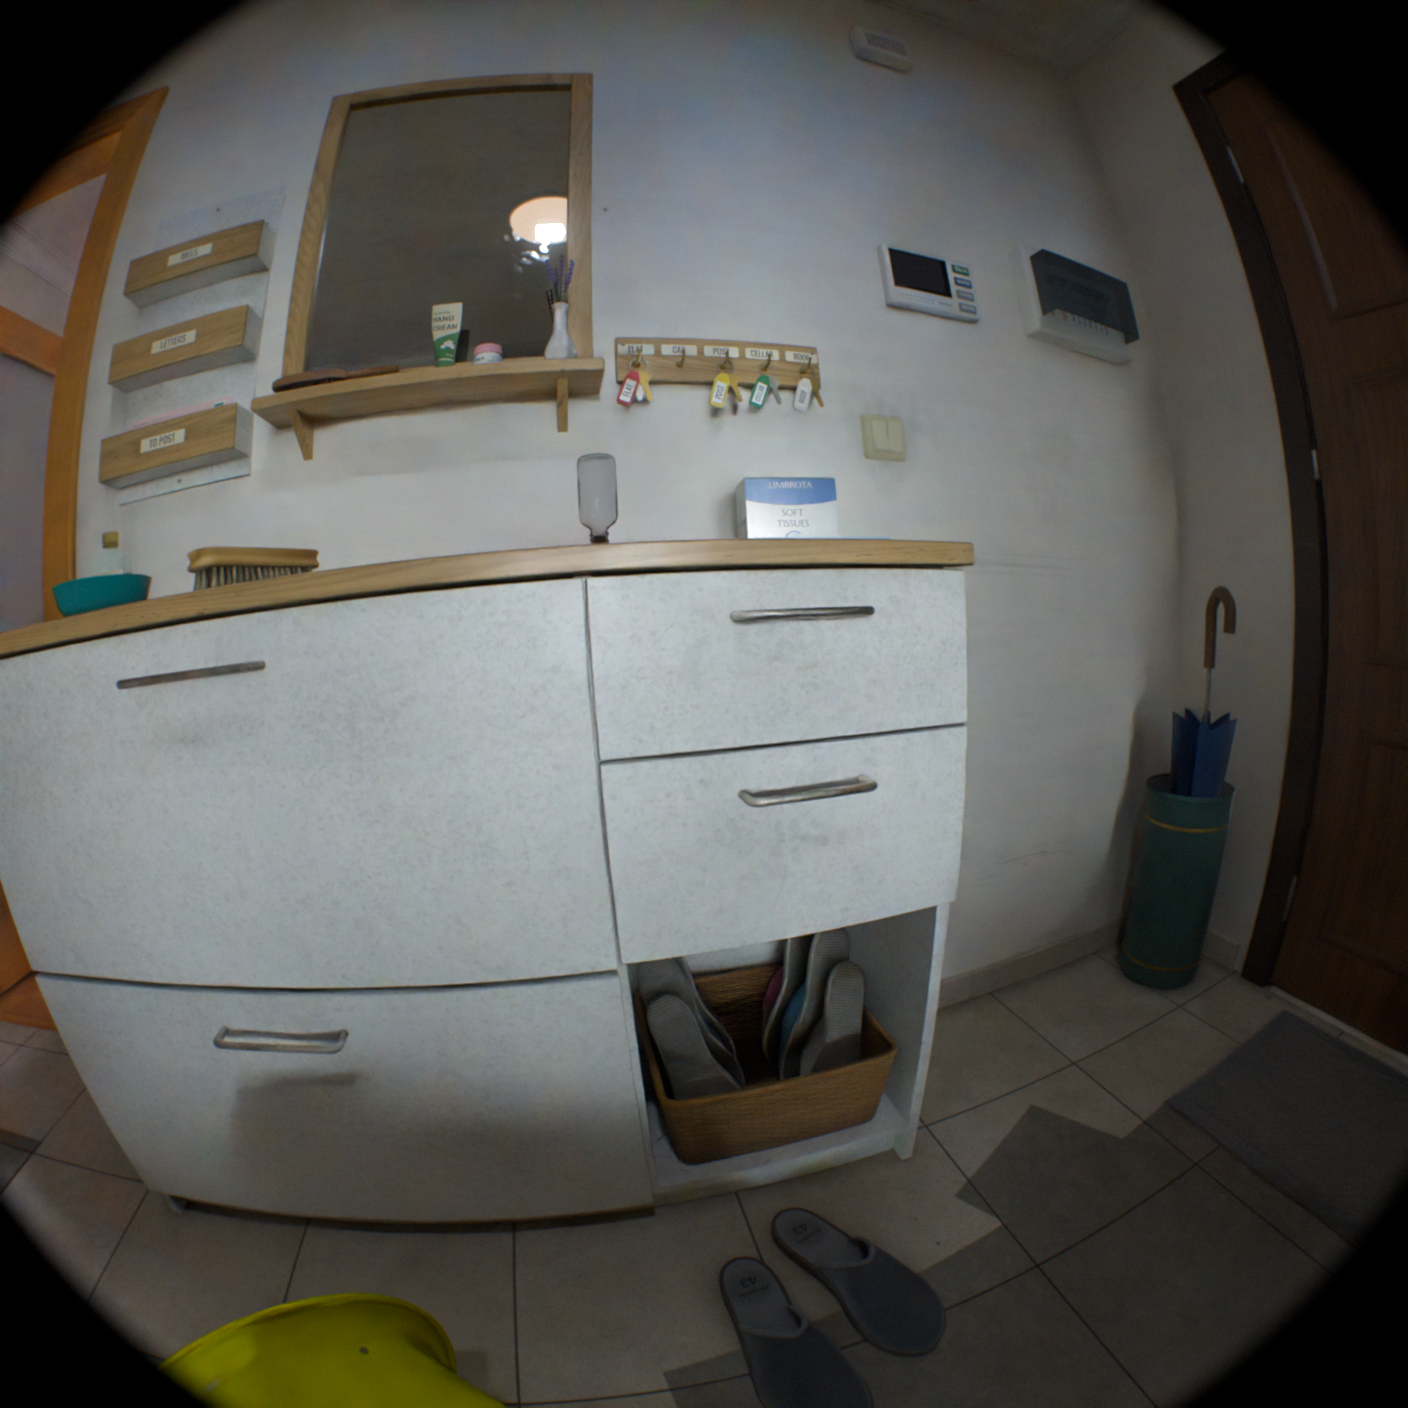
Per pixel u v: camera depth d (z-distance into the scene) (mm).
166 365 651
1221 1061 784
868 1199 714
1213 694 1133
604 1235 677
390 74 674
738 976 1005
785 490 830
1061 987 1164
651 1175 687
